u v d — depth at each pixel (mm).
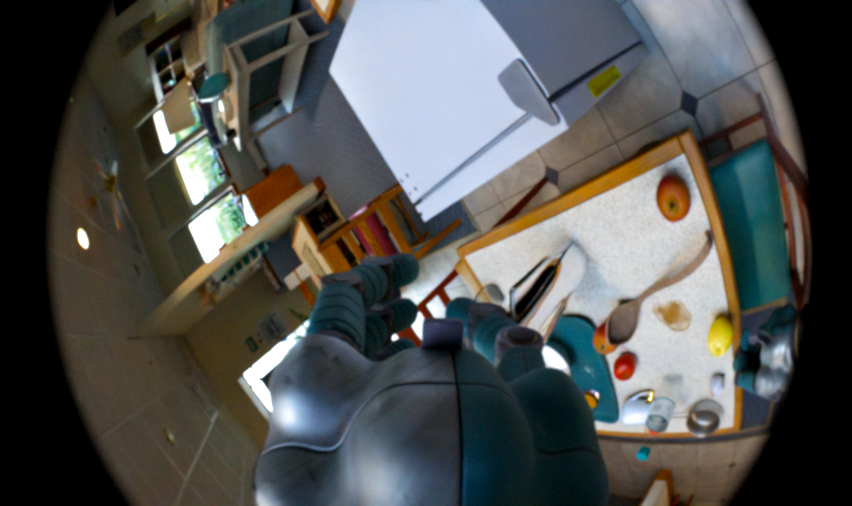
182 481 1446
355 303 191
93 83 2401
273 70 2716
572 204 638
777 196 384
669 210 416
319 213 4336
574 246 671
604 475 97
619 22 755
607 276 650
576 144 1345
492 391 93
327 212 4040
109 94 3054
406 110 694
